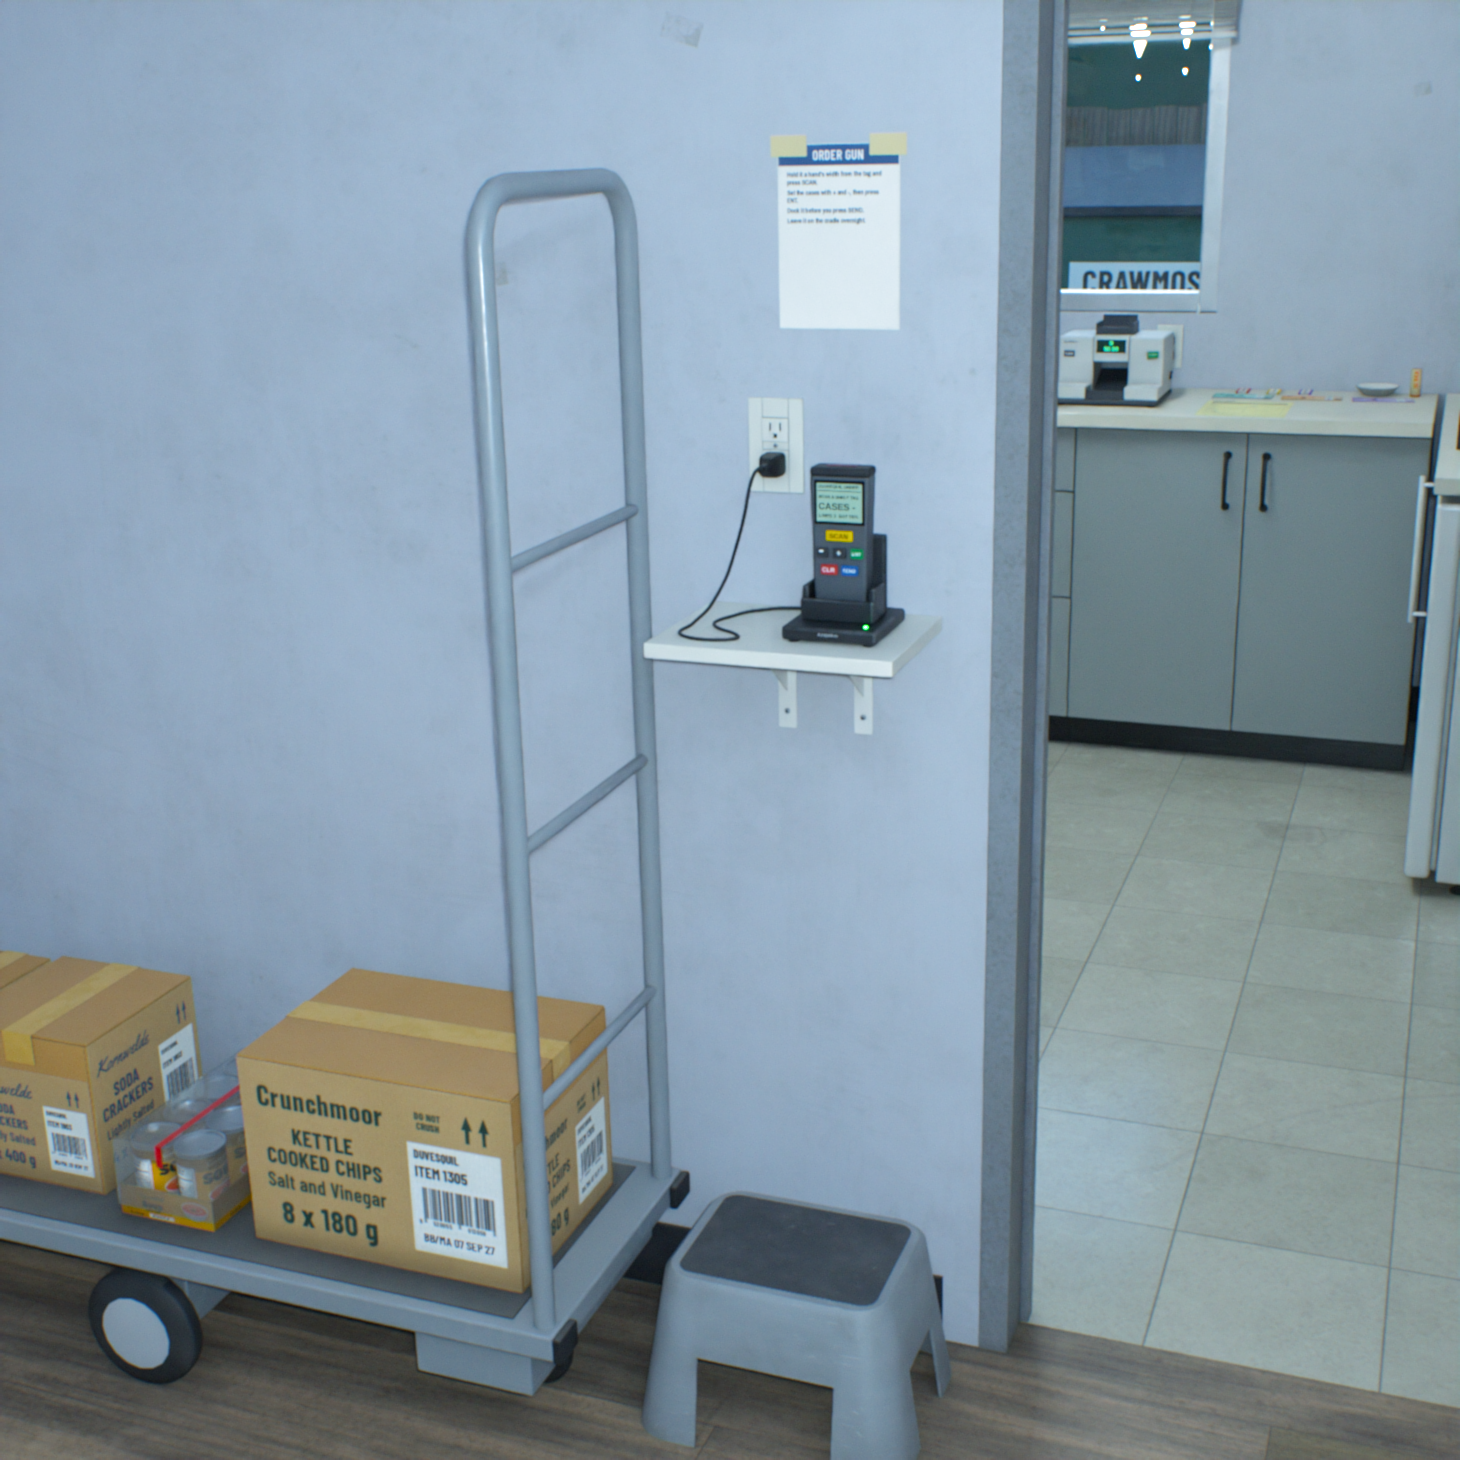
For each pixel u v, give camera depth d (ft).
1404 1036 11.184
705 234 7.392
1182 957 12.322
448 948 8.831
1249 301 16.567
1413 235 15.947
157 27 7.993
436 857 8.707
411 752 8.589
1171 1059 10.973
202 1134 8.209
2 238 8.584
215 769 9.021
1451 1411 7.919
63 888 9.590
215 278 8.244
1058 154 7.072
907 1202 8.331
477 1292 7.590
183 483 8.614
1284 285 16.426
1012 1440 7.806
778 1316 7.575
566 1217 7.918
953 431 7.263
